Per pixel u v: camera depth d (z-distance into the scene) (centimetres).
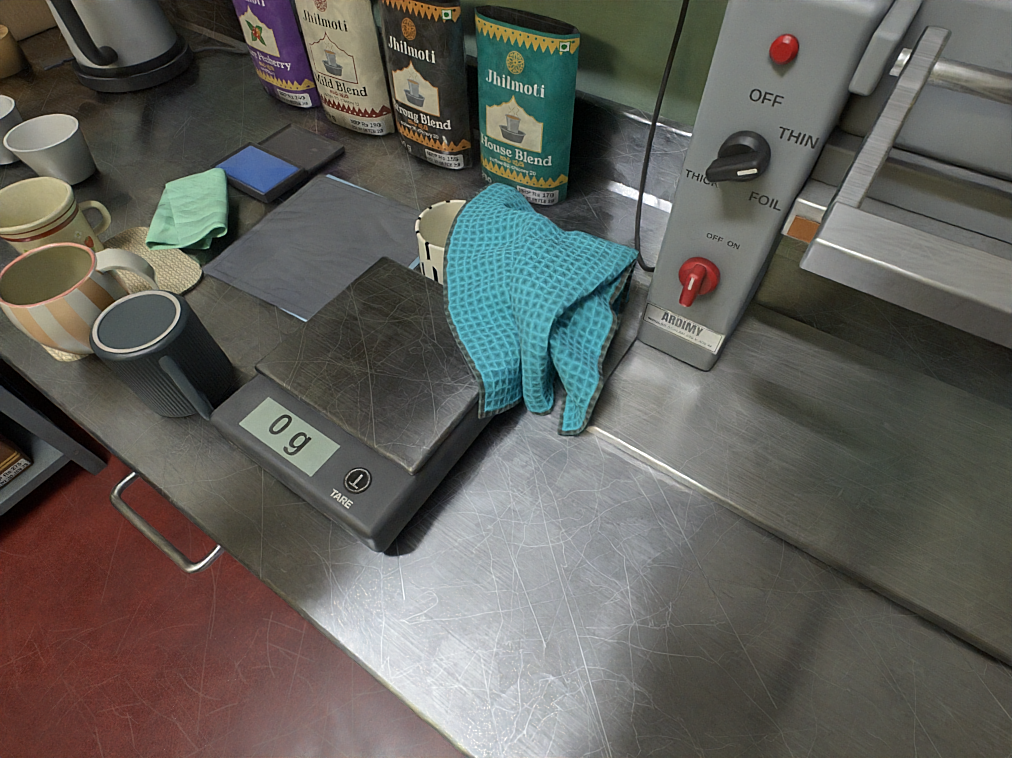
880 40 26.5
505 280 49.8
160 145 78.9
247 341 57.4
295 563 43.9
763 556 43.8
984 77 25.8
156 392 48.6
